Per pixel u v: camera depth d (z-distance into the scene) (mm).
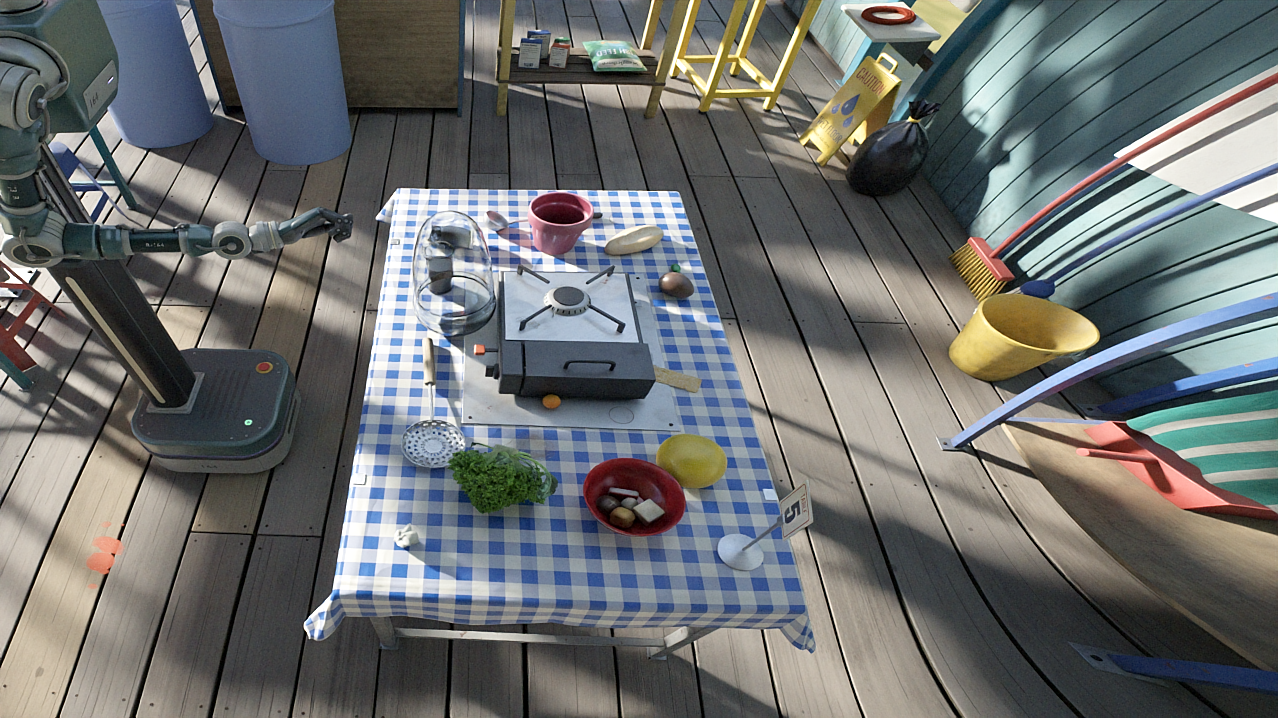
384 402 1278
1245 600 1528
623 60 3118
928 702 1520
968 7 2701
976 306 2387
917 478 1914
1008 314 2151
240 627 1681
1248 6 2083
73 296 1413
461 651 1630
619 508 1078
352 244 2694
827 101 3417
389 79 3172
